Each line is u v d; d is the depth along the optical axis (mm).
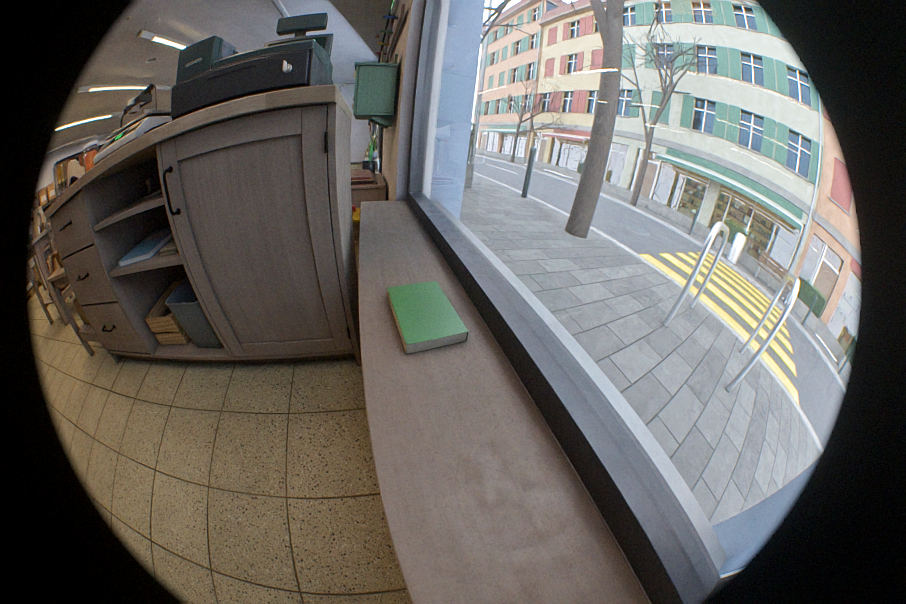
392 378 365
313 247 580
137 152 216
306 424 627
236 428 526
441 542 164
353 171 1880
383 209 1124
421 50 827
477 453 270
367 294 547
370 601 197
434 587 112
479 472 246
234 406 590
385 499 205
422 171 1058
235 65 261
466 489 226
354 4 1411
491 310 472
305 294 652
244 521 282
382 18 1832
